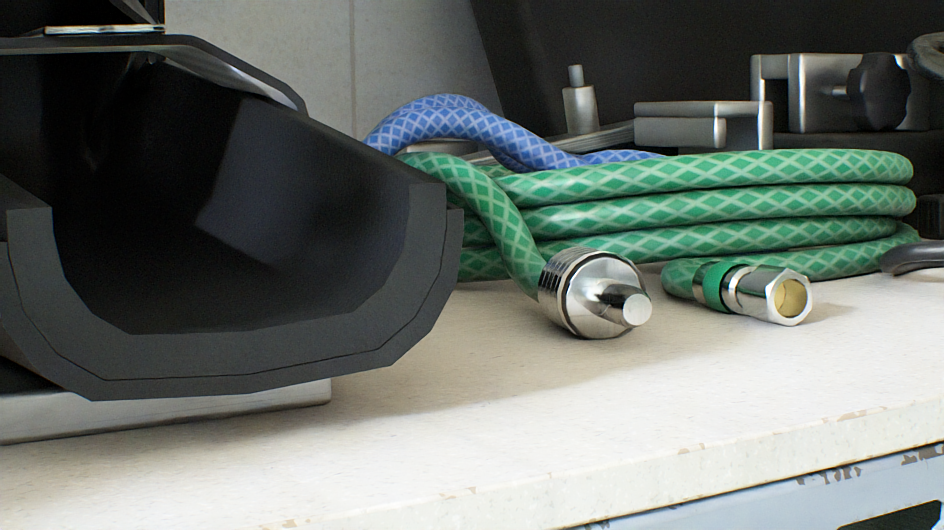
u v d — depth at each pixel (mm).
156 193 472
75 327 264
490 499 256
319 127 362
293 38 928
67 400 294
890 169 524
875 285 501
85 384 266
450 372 362
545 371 361
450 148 834
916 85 758
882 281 511
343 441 291
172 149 463
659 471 276
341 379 356
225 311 307
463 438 292
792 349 382
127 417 301
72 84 545
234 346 281
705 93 887
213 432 301
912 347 379
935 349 375
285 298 317
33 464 274
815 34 961
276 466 272
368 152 331
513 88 853
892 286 497
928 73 704
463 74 998
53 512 241
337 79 948
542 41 840
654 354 380
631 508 274
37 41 361
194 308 314
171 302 325
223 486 258
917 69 713
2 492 254
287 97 399
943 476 322
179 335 275
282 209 370
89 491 255
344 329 292
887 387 329
